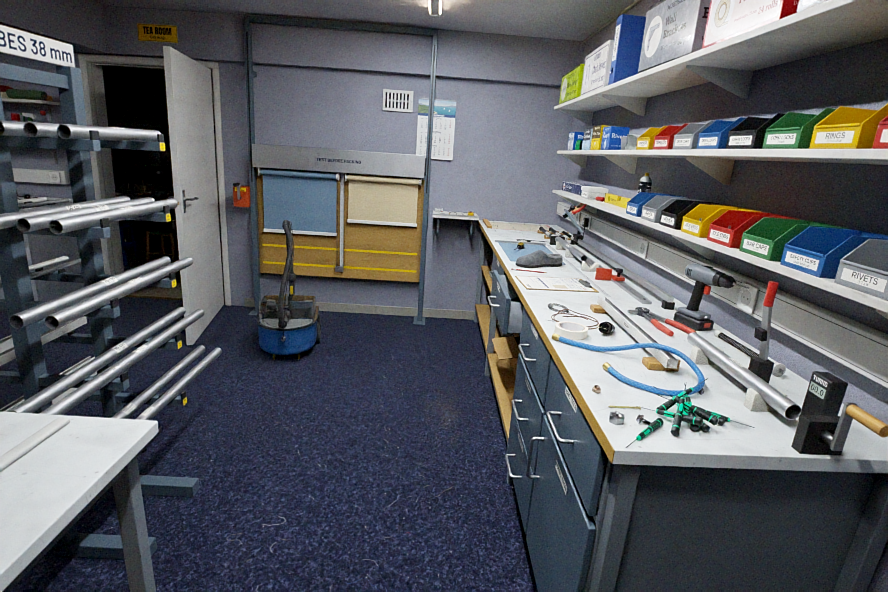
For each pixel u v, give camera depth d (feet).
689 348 5.023
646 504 3.504
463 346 12.602
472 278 14.369
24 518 2.391
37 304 4.739
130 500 3.239
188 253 11.033
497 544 6.228
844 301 4.157
